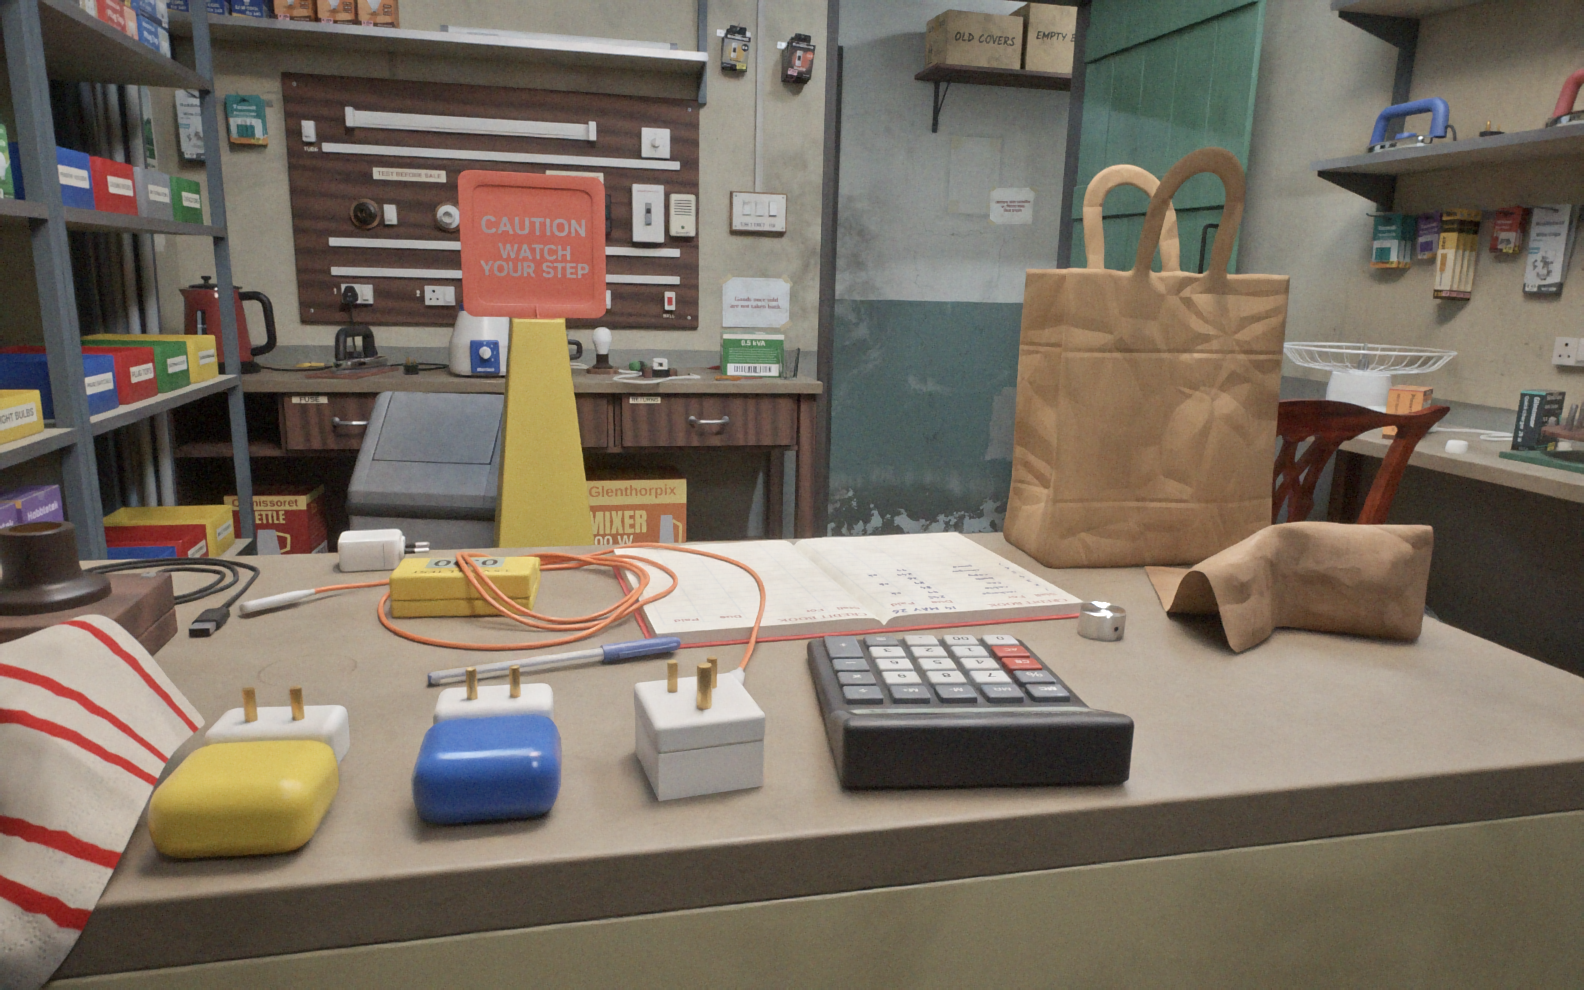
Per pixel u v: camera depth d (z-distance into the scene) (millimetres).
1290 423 1621
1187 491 855
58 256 1510
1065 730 474
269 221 2887
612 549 843
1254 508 880
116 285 2311
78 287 2239
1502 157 2086
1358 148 2573
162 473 2405
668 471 3080
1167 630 709
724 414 2836
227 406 2968
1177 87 2859
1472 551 2281
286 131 2831
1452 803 516
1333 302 2668
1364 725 562
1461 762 521
